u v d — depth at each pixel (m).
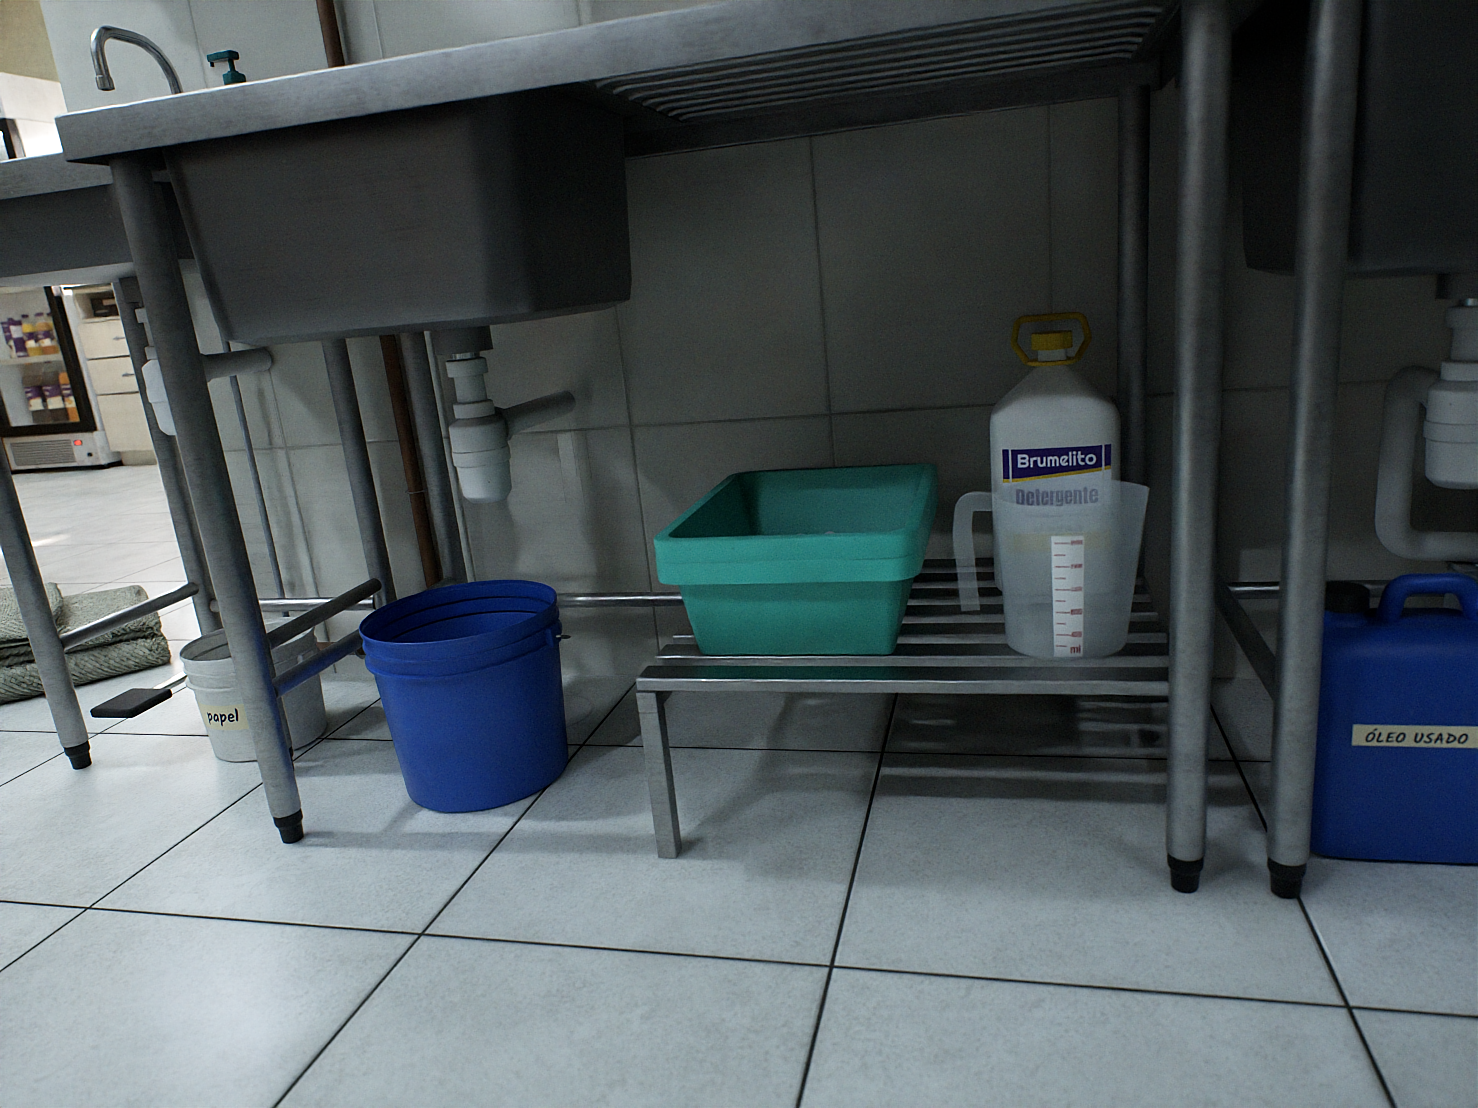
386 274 1.090
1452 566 1.311
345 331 1.132
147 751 1.641
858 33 0.846
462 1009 0.969
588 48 0.901
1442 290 1.055
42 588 1.531
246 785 1.485
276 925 1.133
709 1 1.425
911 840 1.178
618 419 1.636
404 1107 0.857
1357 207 0.868
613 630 1.748
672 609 1.710
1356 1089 0.784
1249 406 1.410
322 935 1.107
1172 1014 0.877
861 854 1.160
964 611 1.247
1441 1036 0.826
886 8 0.836
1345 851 1.054
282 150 1.070
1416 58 0.819
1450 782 1.008
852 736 1.453
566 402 1.607
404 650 1.268
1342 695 1.010
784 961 0.993
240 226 1.111
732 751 1.443
